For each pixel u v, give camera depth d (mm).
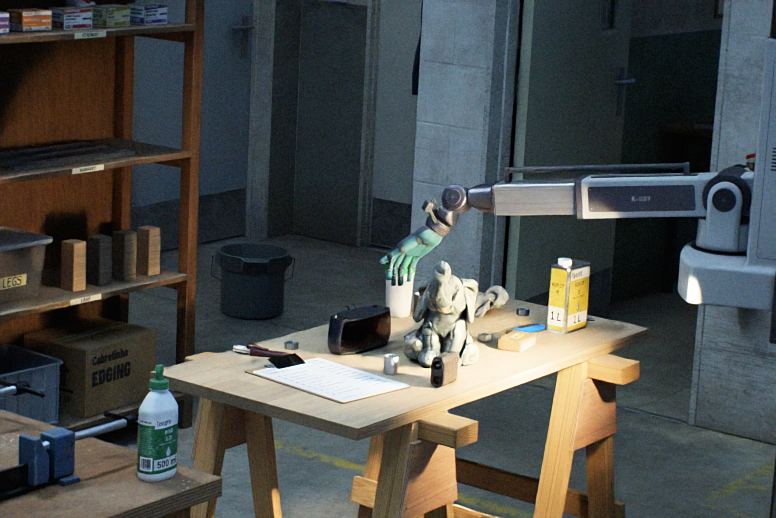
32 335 6091
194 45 6080
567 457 4819
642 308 8358
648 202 4536
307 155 9421
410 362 4607
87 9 5764
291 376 4418
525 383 7092
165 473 3525
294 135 9433
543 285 7476
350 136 9245
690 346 7755
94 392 6024
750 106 6383
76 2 5991
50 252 6208
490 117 7013
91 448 3684
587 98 7565
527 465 6162
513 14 7003
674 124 8576
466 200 4699
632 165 4575
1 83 5919
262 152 9293
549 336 4919
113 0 6246
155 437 3492
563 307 4936
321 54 9280
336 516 5610
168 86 8808
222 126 9154
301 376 4422
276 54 9220
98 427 3556
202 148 9066
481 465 5317
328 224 9403
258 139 9297
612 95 7769
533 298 7412
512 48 7054
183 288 6255
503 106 7056
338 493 5807
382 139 9204
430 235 4725
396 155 9168
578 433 4819
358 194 9266
